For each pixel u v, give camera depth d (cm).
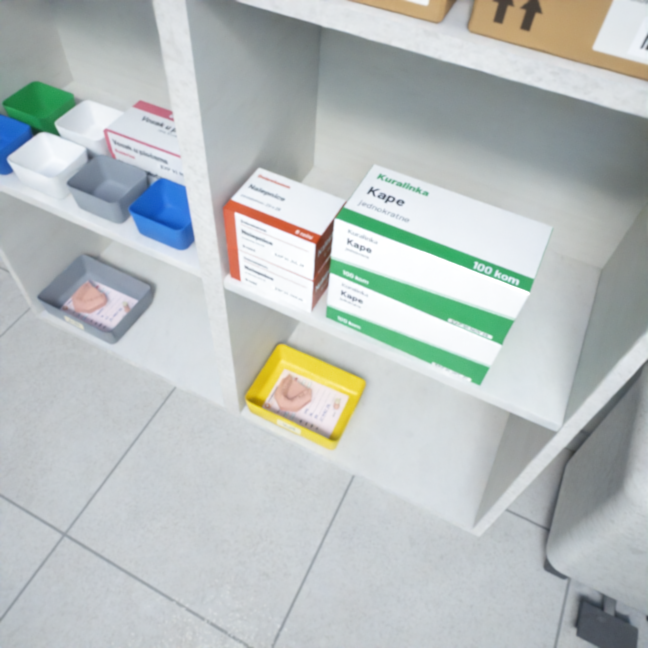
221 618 101.6
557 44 39.6
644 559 85.4
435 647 100.0
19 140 90.4
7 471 116.3
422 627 101.8
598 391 61.0
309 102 84.0
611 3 36.5
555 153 75.0
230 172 70.0
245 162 72.7
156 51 94.3
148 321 125.7
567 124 71.6
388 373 119.8
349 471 107.7
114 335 119.0
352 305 72.1
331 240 72.7
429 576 107.0
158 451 120.0
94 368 131.6
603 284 79.0
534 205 82.0
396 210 63.7
